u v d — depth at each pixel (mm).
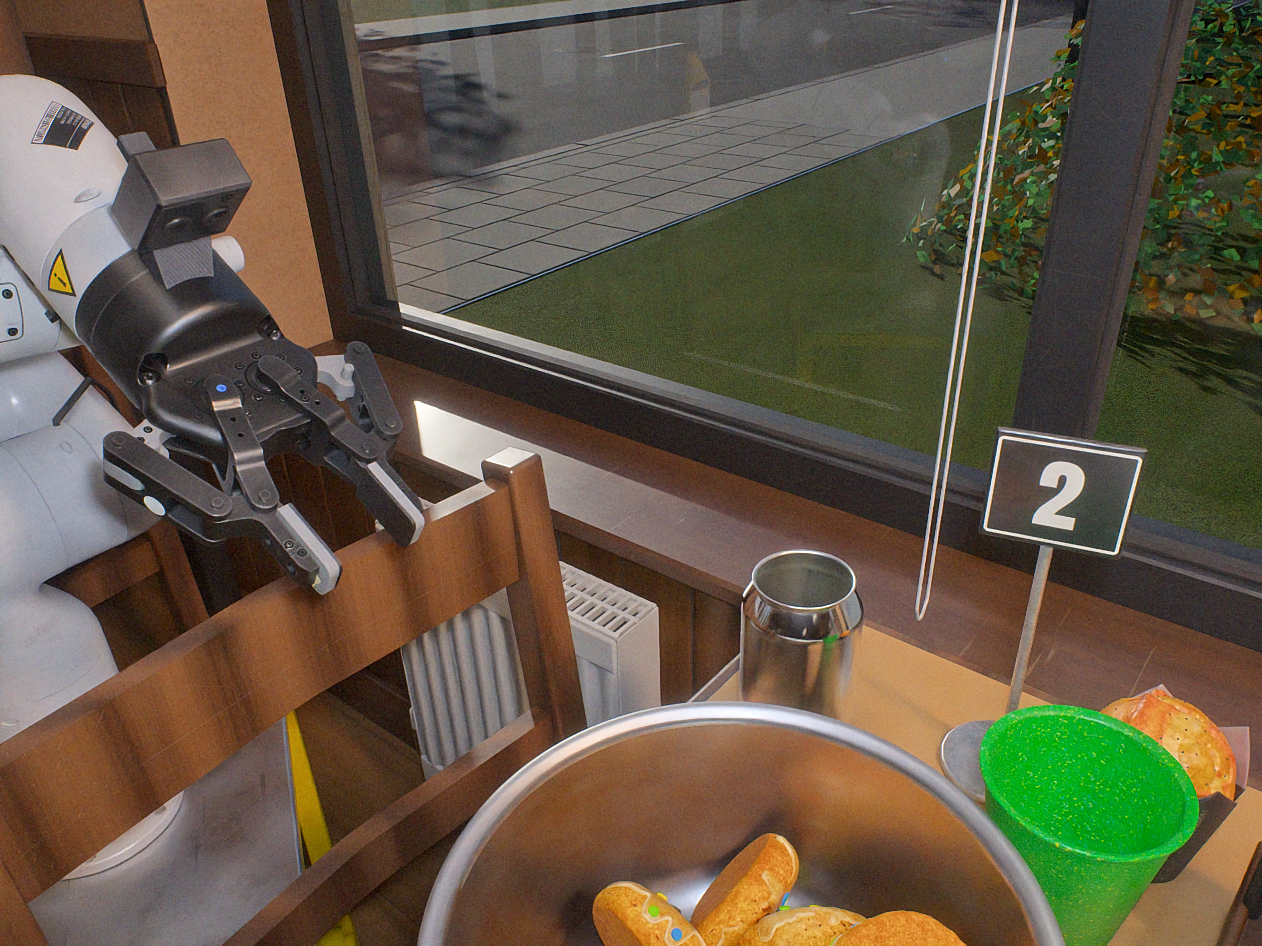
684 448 1161
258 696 530
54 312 508
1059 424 861
